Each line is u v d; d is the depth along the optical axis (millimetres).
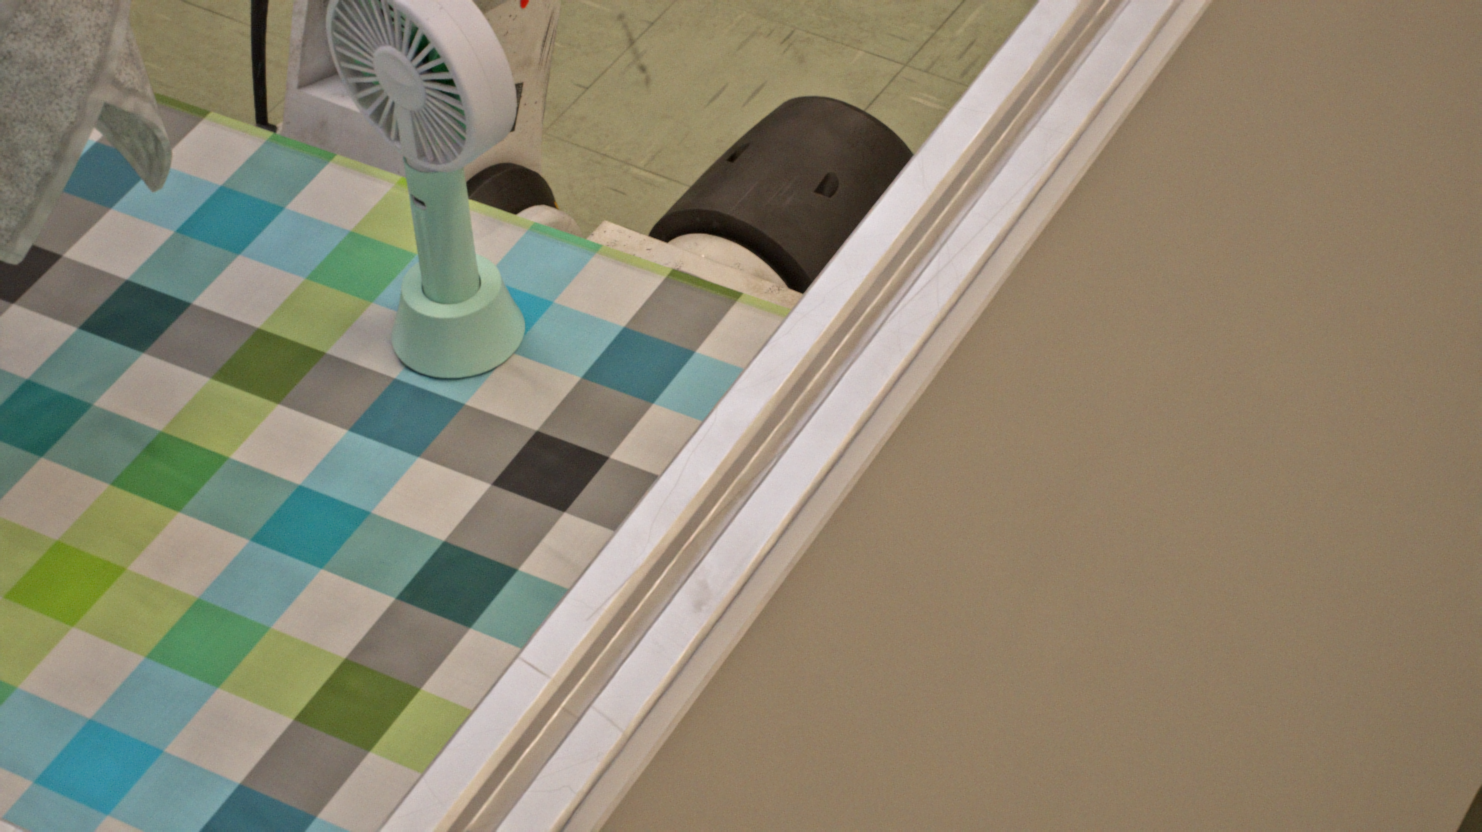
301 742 1499
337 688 1521
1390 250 996
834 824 717
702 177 2348
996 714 795
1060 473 780
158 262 1737
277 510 1604
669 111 2937
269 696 1520
